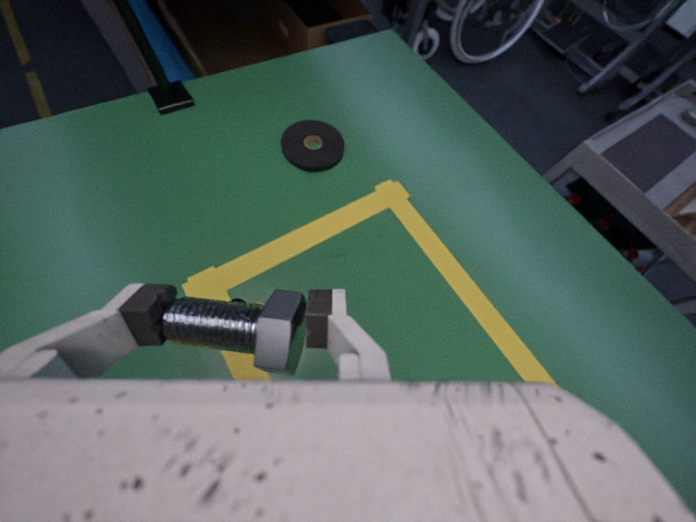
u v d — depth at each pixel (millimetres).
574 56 2161
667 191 557
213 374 319
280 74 534
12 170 387
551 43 2086
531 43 2244
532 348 379
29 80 1467
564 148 1784
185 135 448
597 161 536
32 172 390
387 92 551
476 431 53
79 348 79
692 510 324
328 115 506
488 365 362
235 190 419
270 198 421
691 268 495
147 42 388
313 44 1226
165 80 437
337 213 425
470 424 54
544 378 364
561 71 2136
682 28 2519
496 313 392
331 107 515
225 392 56
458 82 1920
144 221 382
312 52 572
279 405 54
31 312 321
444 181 478
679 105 688
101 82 1523
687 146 624
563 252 449
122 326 88
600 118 1959
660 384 381
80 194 386
